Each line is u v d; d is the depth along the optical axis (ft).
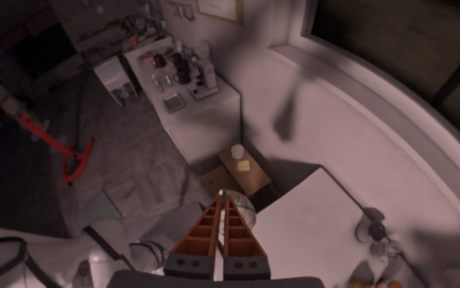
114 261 0.829
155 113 7.069
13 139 6.913
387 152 1.196
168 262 0.225
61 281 0.489
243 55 2.527
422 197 0.932
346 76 1.469
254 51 2.231
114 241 0.942
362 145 1.445
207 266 0.226
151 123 6.701
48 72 9.331
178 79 3.531
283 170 3.448
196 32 3.597
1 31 4.452
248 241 0.299
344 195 1.862
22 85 8.096
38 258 0.464
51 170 5.315
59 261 0.553
